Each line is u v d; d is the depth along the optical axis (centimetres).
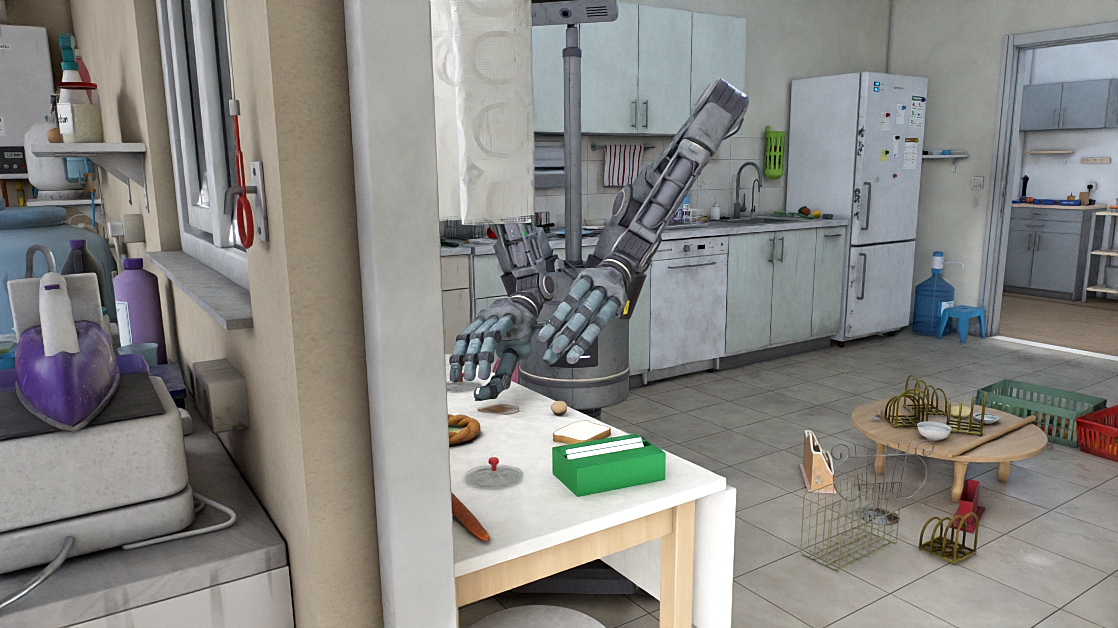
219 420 98.0
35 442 80.5
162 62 157.2
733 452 347.6
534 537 112.5
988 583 236.9
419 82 73.0
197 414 135.2
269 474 93.2
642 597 232.3
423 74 73.1
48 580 80.8
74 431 79.9
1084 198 694.6
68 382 81.2
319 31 71.6
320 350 76.6
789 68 546.7
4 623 74.4
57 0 382.7
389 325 75.4
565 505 123.0
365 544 82.7
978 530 271.1
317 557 80.0
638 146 474.4
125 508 86.4
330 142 73.8
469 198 104.1
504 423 162.3
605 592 227.5
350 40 71.7
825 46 563.4
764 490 307.0
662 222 180.5
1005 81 531.1
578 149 233.5
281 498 89.0
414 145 73.8
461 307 370.7
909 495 300.5
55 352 84.6
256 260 84.7
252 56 75.2
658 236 181.7
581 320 159.3
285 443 83.6
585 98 418.5
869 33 587.9
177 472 89.1
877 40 594.4
